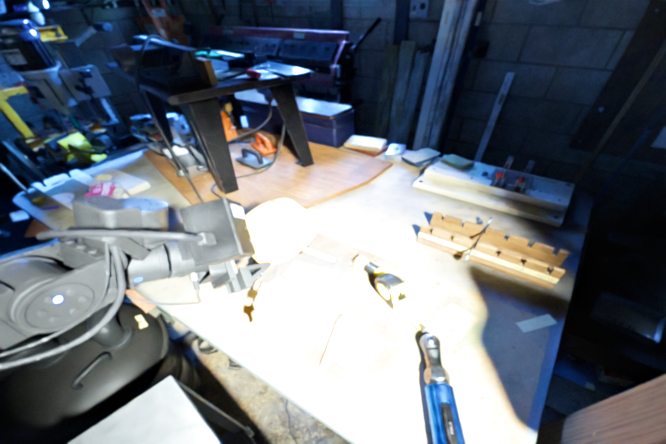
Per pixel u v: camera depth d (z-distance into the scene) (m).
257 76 0.789
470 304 0.633
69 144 1.222
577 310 0.739
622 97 1.566
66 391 0.778
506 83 1.808
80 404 0.771
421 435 0.449
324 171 1.060
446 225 0.808
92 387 0.796
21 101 2.216
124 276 0.295
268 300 0.651
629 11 1.364
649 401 0.330
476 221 0.854
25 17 2.027
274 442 1.155
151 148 1.205
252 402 1.269
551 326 0.589
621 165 1.704
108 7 2.341
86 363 0.829
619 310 0.735
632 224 1.757
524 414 0.469
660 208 1.517
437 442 0.416
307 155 1.064
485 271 0.706
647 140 1.627
